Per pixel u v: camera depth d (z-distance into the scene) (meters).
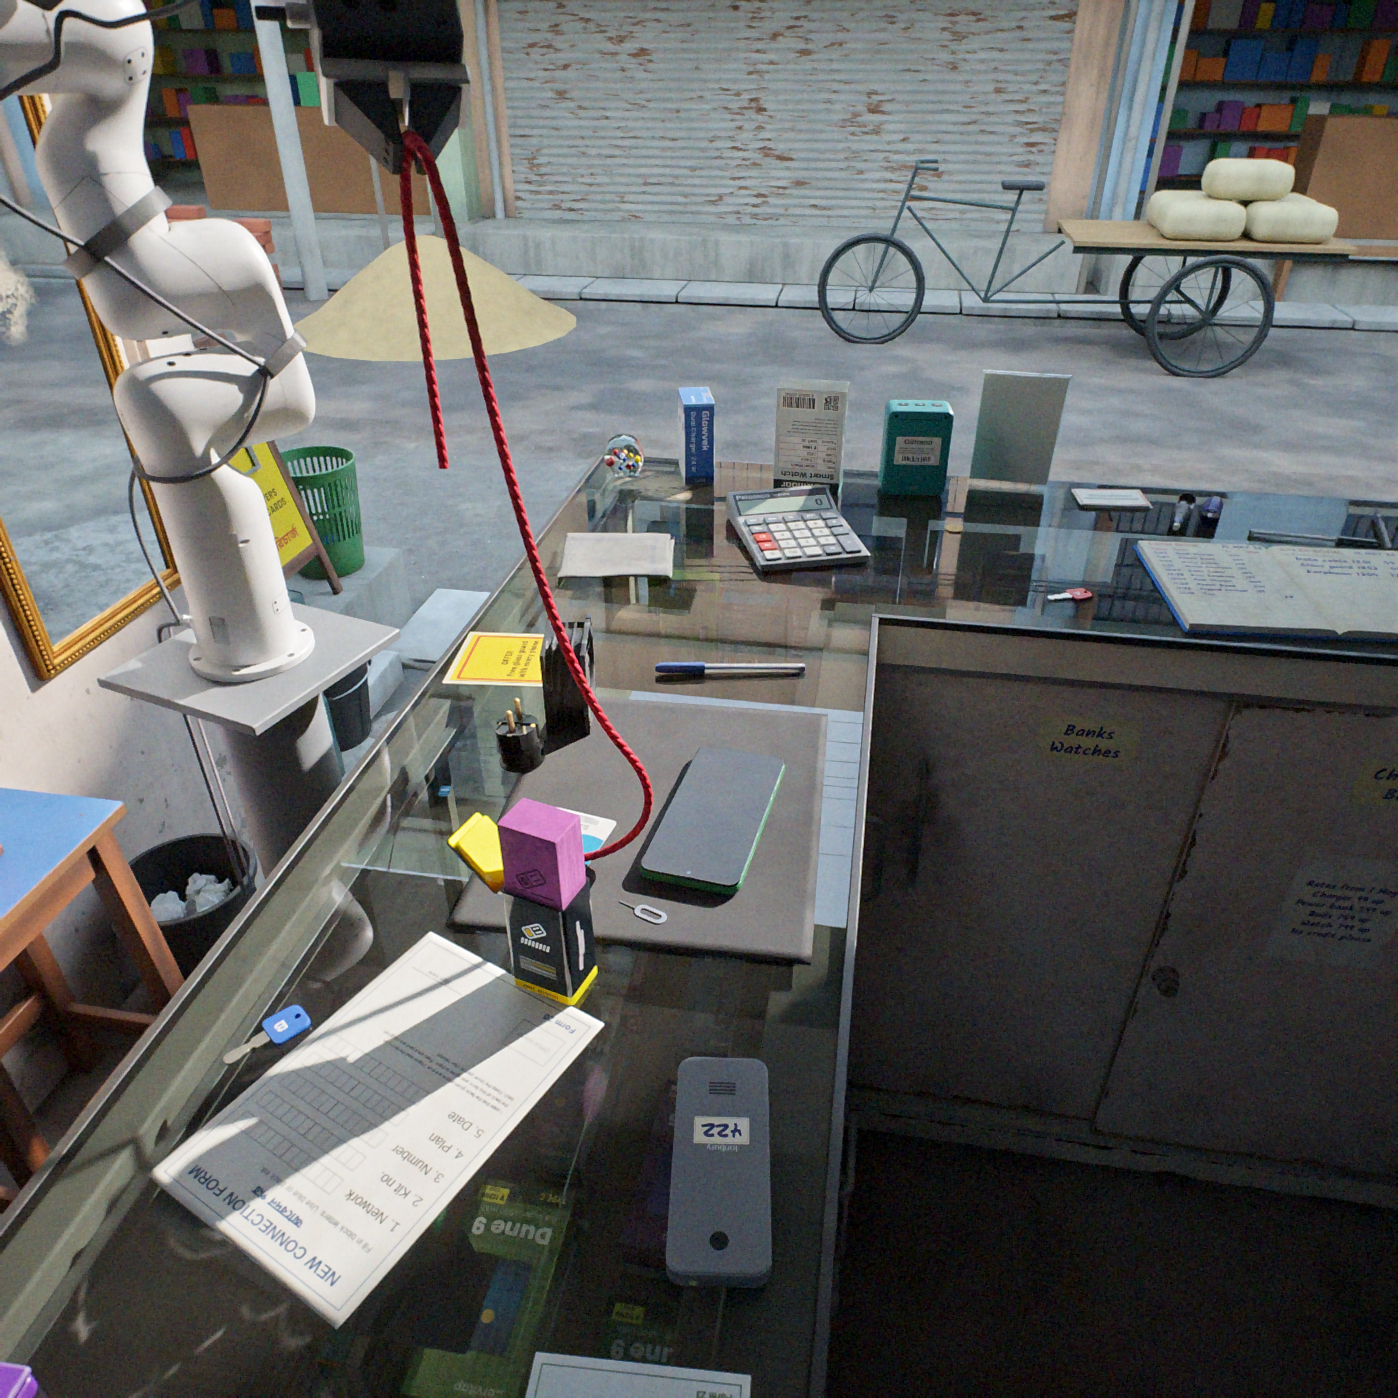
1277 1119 1.408
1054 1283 1.408
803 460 1.360
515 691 0.956
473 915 0.705
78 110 0.850
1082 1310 1.378
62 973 1.602
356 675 2.624
